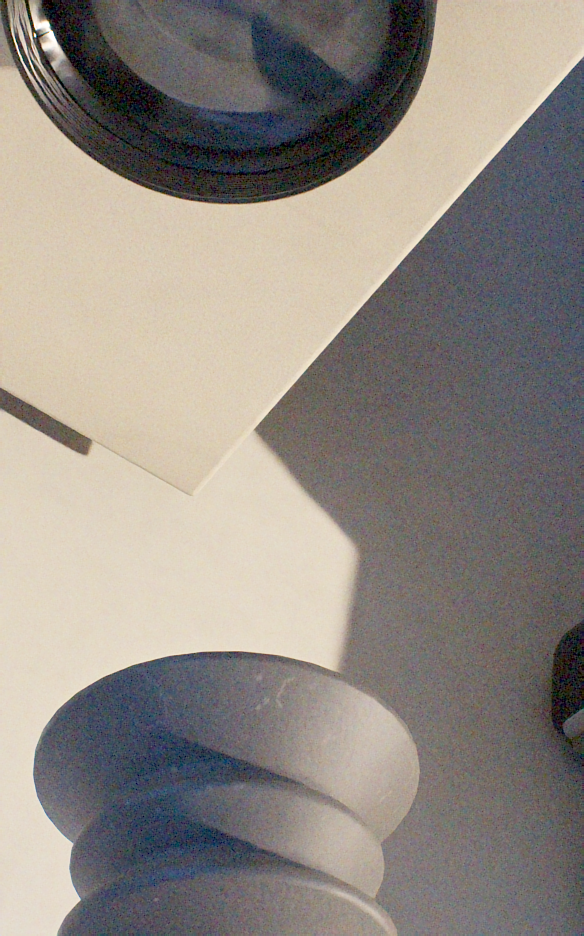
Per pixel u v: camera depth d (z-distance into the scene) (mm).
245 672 78
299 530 354
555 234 557
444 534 388
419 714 337
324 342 278
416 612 360
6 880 246
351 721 80
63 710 81
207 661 78
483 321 476
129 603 306
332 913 71
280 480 361
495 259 511
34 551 299
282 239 263
